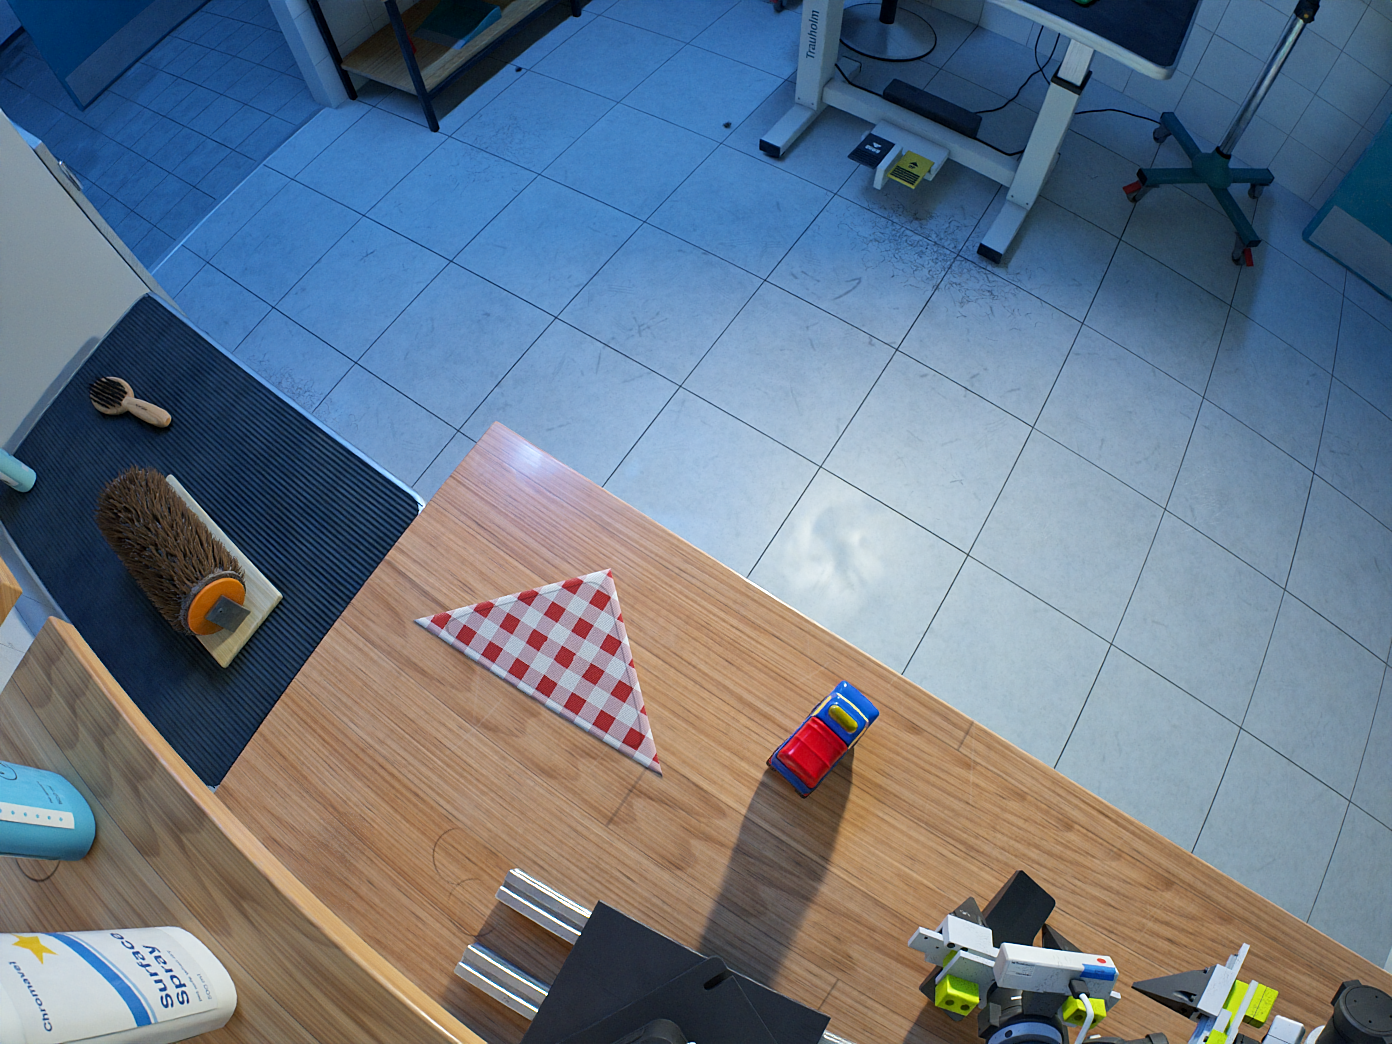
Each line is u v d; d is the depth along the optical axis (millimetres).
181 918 343
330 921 356
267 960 337
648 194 2159
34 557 953
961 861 670
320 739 722
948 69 2389
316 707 734
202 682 885
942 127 2067
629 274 2045
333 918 363
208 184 2289
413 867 676
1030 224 2108
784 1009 595
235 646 889
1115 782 1528
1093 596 1687
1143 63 1271
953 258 2055
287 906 348
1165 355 1934
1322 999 584
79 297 1113
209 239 2182
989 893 658
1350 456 1813
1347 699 1561
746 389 1902
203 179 2302
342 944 343
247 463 1002
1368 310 2016
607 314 1996
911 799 694
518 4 2334
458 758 716
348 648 757
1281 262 2078
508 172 2215
